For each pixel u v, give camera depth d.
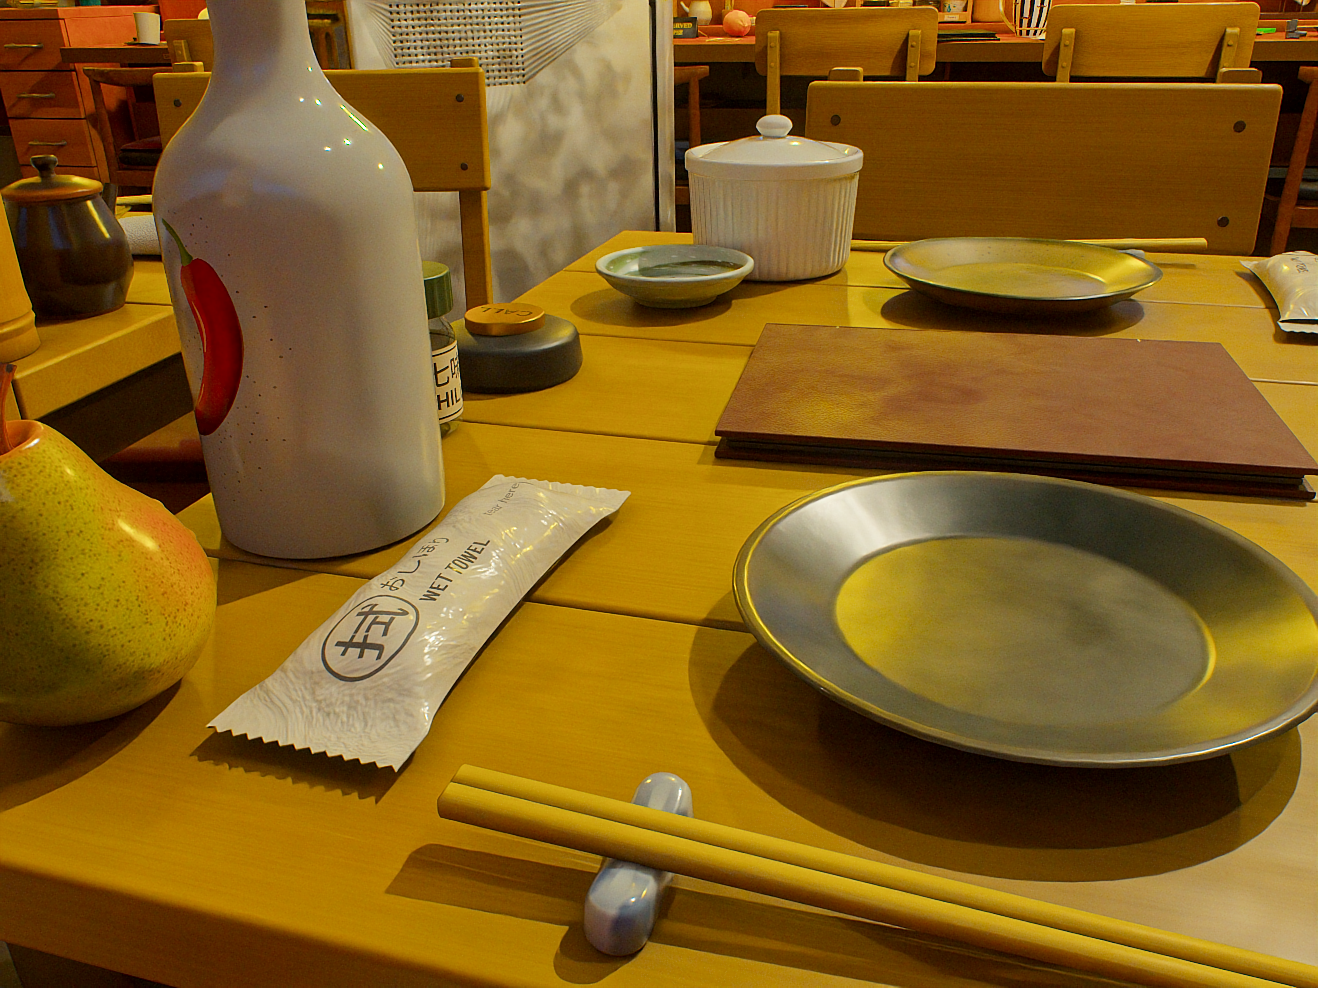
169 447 1.154
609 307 0.662
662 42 1.995
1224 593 0.314
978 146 1.014
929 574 0.337
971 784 0.263
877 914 0.215
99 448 0.680
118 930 0.242
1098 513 0.356
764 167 0.667
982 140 1.011
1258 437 0.425
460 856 0.244
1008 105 0.996
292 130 0.327
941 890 0.218
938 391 0.479
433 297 0.446
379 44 1.701
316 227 0.328
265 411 0.347
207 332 0.341
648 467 0.440
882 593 0.327
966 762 0.270
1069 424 0.441
